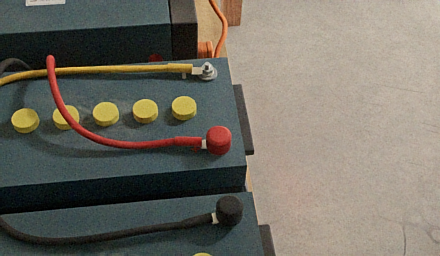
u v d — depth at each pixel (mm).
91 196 662
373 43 1528
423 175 1279
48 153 651
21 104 693
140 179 644
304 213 1216
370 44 1525
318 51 1507
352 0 1631
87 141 662
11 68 835
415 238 1186
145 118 670
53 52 818
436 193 1251
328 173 1278
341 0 1630
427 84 1442
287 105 1395
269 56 1494
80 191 650
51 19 798
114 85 714
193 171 643
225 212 579
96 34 799
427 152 1317
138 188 659
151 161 646
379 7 1614
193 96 705
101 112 673
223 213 579
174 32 813
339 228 1196
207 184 670
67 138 664
